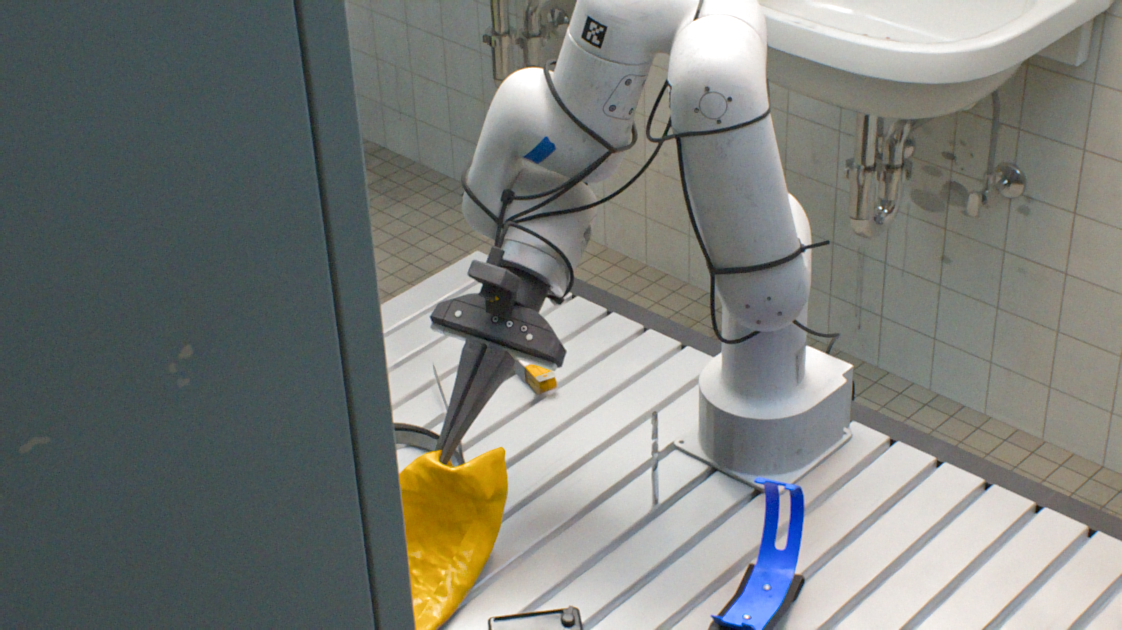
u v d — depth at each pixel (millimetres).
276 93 887
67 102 801
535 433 1803
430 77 3692
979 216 2852
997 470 1734
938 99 2352
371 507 1058
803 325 1657
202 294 900
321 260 952
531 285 1621
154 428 909
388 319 1990
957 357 3012
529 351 1601
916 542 1646
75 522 894
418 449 1787
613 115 1557
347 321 984
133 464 908
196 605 979
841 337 3182
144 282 870
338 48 907
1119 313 2747
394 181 3786
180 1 826
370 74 3834
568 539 1663
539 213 1621
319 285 958
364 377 1011
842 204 3043
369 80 3846
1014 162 2760
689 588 1602
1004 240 2838
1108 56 2571
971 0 2541
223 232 895
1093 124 2635
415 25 3652
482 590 1623
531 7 3108
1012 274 2856
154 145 844
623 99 1551
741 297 1528
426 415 1835
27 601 890
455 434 1594
